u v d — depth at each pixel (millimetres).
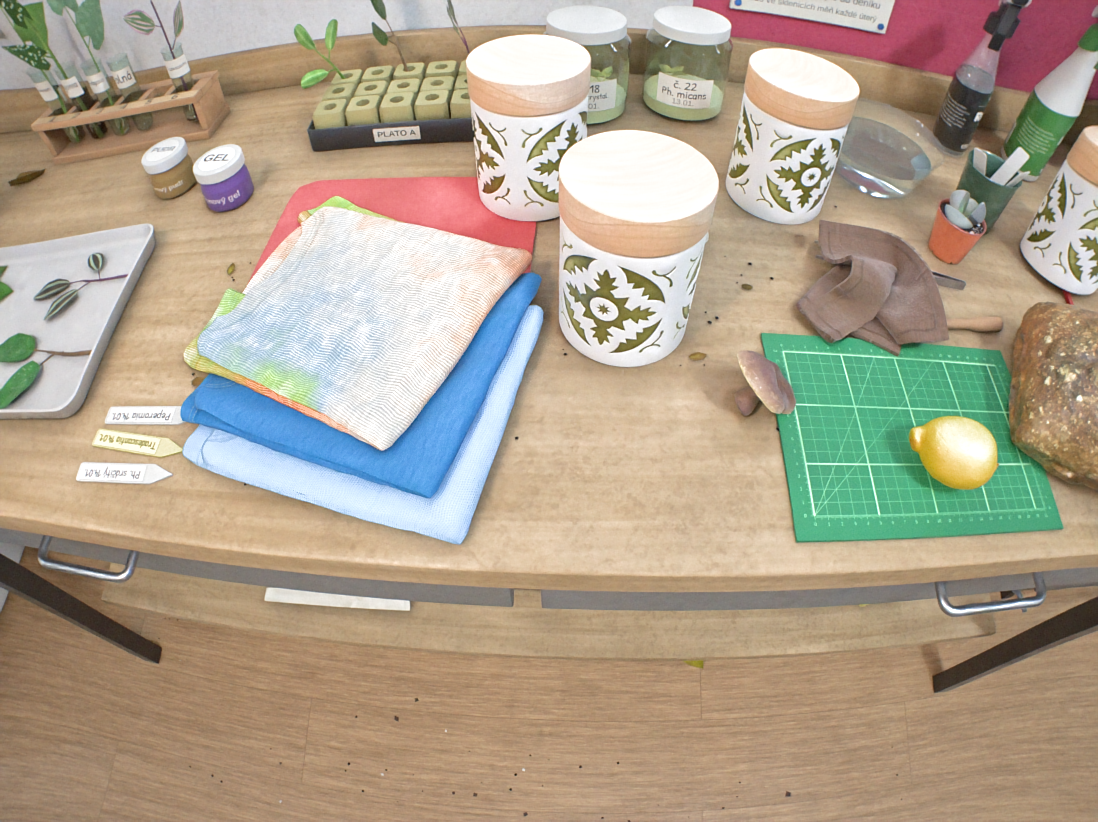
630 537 405
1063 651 1153
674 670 1203
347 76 678
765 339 492
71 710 1102
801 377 471
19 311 532
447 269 481
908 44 668
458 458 419
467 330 449
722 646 1014
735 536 404
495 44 495
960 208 517
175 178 601
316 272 498
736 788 1063
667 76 631
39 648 1174
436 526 394
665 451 440
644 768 1096
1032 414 402
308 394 425
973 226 524
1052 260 521
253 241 571
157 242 580
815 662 1197
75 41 679
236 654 1209
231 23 683
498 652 1016
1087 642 1160
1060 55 644
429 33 699
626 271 400
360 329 456
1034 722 1073
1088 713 1074
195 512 413
